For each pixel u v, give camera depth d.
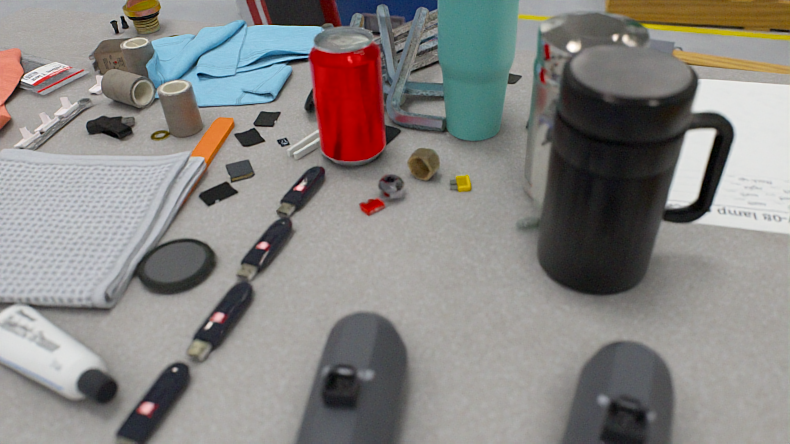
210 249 0.520
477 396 0.406
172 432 0.395
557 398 0.402
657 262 0.496
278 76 0.754
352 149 0.598
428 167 0.603
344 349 0.378
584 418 0.344
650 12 2.663
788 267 0.485
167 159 0.617
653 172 0.399
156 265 0.508
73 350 0.417
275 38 0.862
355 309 0.471
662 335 0.438
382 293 0.482
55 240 0.531
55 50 0.882
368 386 0.359
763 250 0.501
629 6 2.670
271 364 0.434
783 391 0.399
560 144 0.420
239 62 0.810
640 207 0.416
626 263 0.449
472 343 0.440
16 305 0.486
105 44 0.815
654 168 0.398
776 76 0.729
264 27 0.869
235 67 0.793
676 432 0.380
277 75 0.756
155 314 0.475
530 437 0.382
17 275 0.498
